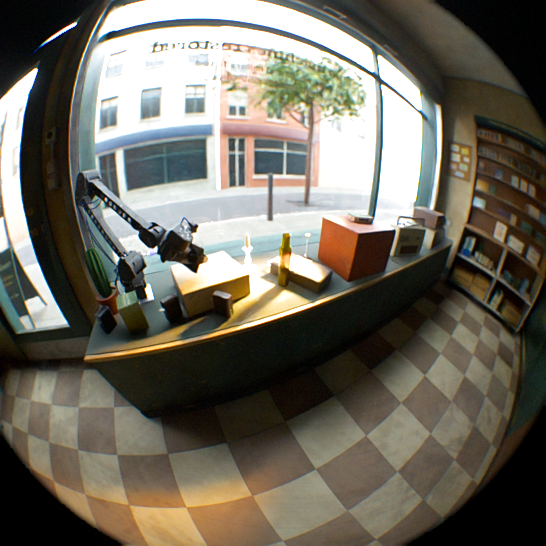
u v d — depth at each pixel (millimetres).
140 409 615
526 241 632
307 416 750
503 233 944
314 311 746
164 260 567
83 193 455
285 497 373
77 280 699
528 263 547
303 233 1414
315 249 1157
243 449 597
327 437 634
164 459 481
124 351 467
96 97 460
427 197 1785
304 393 871
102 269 539
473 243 1336
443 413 539
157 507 223
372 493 301
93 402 615
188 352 572
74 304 719
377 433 594
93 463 281
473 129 913
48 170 391
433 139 1404
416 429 533
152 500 251
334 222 852
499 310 989
